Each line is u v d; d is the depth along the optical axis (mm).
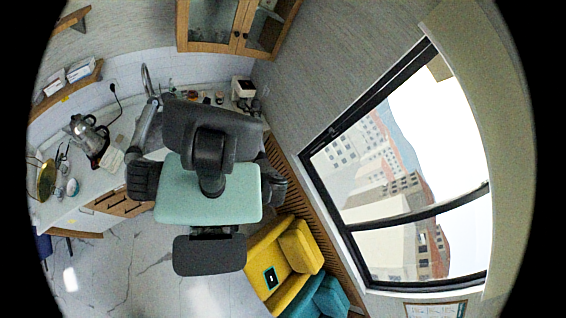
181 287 846
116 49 257
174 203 226
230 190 310
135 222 826
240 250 289
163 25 387
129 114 528
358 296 941
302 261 991
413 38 272
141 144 400
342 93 626
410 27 259
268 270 1036
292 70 815
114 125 442
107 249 504
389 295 662
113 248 559
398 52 348
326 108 731
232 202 300
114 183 376
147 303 558
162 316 583
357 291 947
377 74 458
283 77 897
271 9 576
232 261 267
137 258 702
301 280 1011
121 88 426
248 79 969
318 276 1126
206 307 875
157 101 449
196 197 258
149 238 864
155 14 307
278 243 1215
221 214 275
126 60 349
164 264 852
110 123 420
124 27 220
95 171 303
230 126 151
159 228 968
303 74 765
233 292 1090
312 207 1101
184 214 230
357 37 452
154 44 430
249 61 1025
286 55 803
